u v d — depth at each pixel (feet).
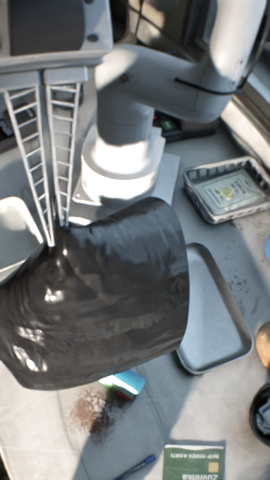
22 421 1.868
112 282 0.994
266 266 2.150
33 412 1.883
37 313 1.047
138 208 1.013
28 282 0.994
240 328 2.007
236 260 2.154
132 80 1.393
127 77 1.392
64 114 2.490
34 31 0.540
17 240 2.147
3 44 0.581
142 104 1.613
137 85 1.403
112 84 1.454
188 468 1.808
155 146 2.027
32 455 1.820
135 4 2.670
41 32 0.545
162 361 1.971
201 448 1.838
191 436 1.861
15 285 1.043
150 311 1.132
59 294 0.979
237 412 1.898
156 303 1.122
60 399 1.905
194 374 1.953
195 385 1.937
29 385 1.315
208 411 1.898
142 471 1.808
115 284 1.003
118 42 2.841
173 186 2.238
